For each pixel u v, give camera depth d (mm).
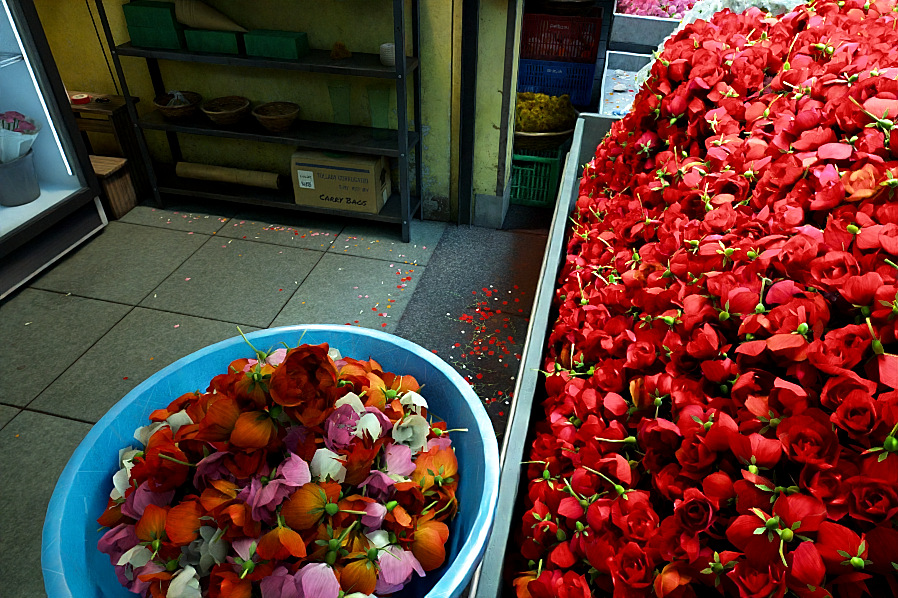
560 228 1034
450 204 2896
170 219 2942
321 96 2731
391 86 2626
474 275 2579
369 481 434
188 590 384
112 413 510
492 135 2644
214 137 2992
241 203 3081
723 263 564
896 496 356
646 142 876
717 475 436
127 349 2182
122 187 2927
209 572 407
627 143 943
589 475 533
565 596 468
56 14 2812
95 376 2070
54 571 399
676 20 2065
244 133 2672
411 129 2719
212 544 398
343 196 2742
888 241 450
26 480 1729
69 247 2636
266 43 2465
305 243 2777
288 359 429
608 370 608
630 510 478
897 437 384
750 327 485
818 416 419
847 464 386
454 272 2596
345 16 2501
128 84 2935
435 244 2782
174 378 555
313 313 2361
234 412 419
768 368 476
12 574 1507
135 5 2518
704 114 801
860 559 348
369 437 456
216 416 411
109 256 2672
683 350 542
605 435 539
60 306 2380
